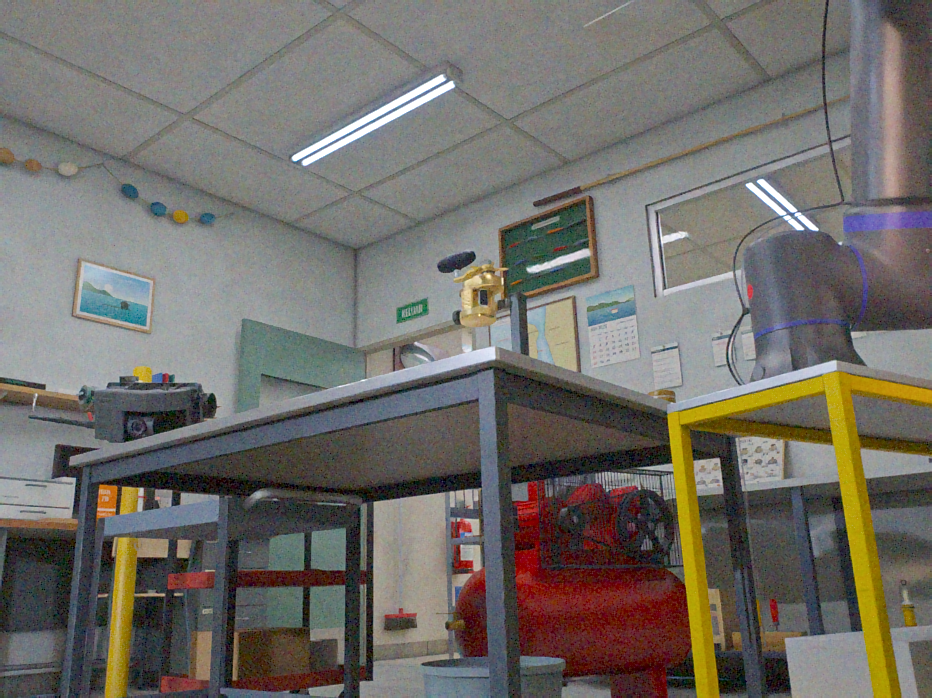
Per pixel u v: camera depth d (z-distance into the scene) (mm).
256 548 4291
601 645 2755
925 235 1402
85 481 2247
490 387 1386
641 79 4229
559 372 1495
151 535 2193
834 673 1305
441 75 4047
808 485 3163
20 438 4076
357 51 3950
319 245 5906
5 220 4251
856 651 1281
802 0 3682
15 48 3852
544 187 5099
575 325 4712
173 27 3748
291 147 4755
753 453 3850
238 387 5016
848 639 1301
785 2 3693
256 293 5383
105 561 4237
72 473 4077
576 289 4779
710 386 4123
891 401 1417
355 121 4445
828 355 1356
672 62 4099
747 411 1343
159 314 4813
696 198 4447
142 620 4276
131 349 4632
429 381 1485
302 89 4232
